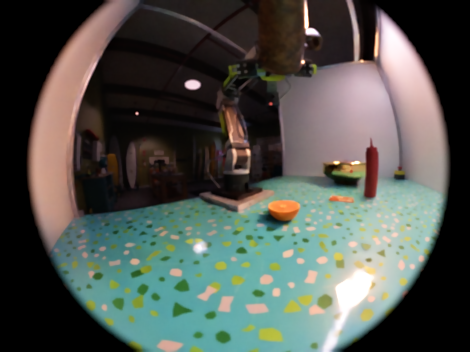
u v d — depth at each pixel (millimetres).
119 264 82
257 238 192
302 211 284
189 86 2692
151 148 5176
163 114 4190
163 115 4194
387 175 463
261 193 438
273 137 6215
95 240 98
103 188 1347
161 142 5563
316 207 294
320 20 712
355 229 149
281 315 51
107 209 1363
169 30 976
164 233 193
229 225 244
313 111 846
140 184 4737
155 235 181
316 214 253
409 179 258
